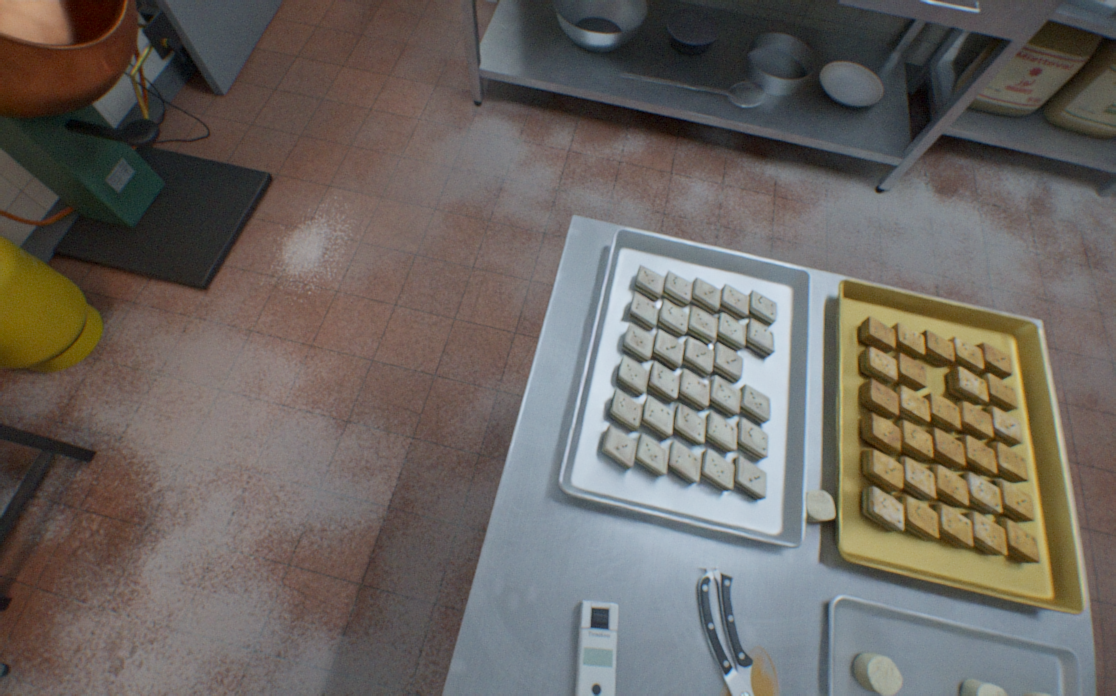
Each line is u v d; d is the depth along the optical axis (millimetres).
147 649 1264
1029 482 688
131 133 1358
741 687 567
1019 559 639
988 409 707
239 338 1615
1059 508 653
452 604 1343
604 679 551
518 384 1602
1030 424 718
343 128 1993
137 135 1357
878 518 641
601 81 1919
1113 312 1834
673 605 605
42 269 1389
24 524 1363
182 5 1750
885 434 673
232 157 1907
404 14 2288
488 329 1673
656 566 622
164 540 1367
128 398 1518
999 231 1959
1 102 1025
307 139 1961
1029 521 647
